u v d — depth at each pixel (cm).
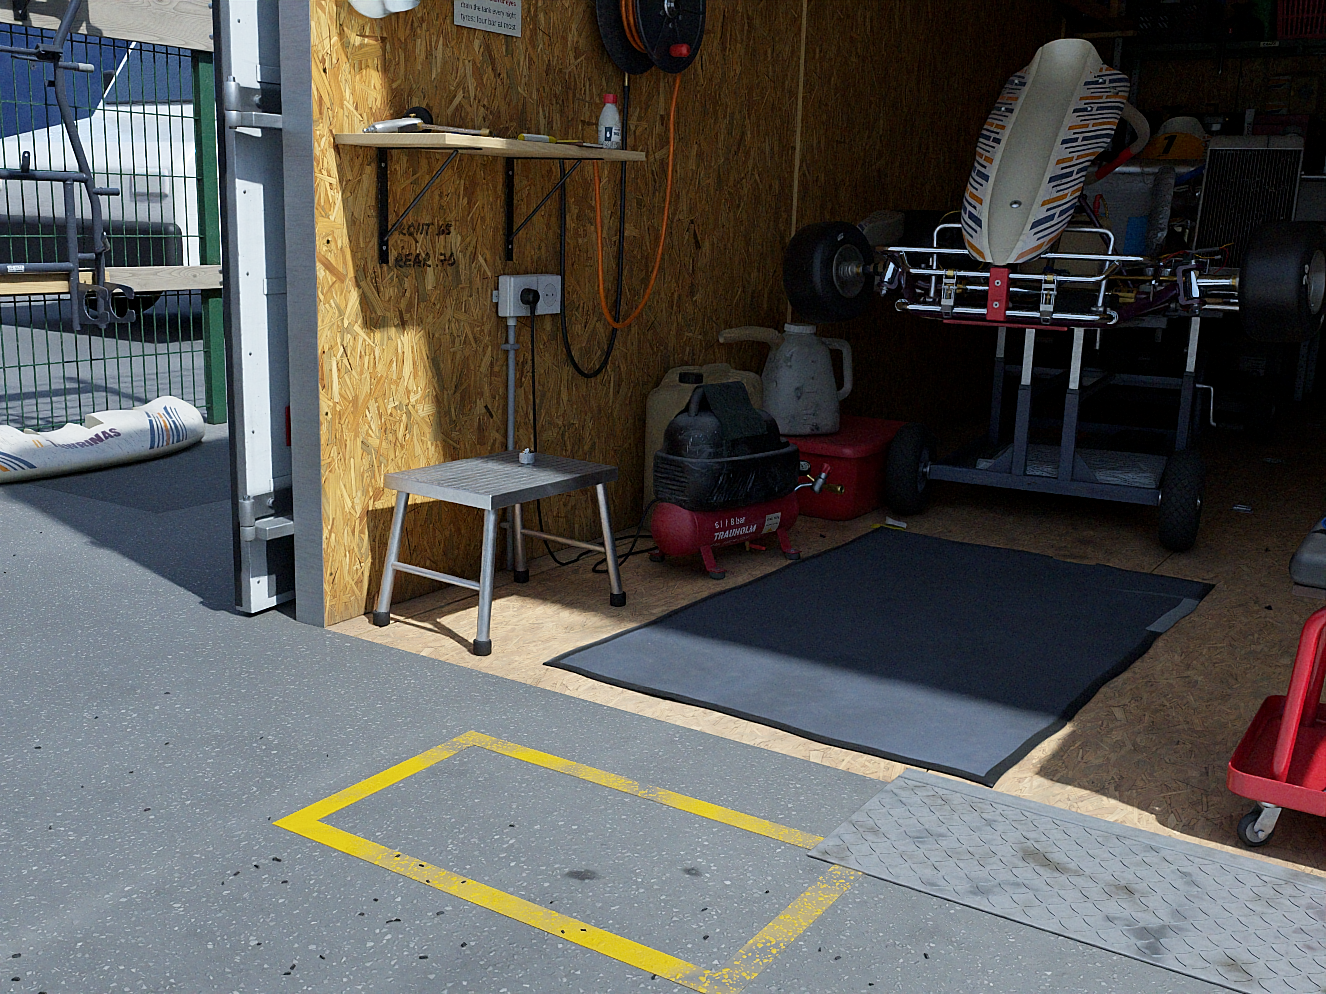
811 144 398.1
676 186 340.6
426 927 152.0
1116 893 163.9
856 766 200.2
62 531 322.7
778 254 392.9
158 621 257.3
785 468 310.0
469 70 269.1
